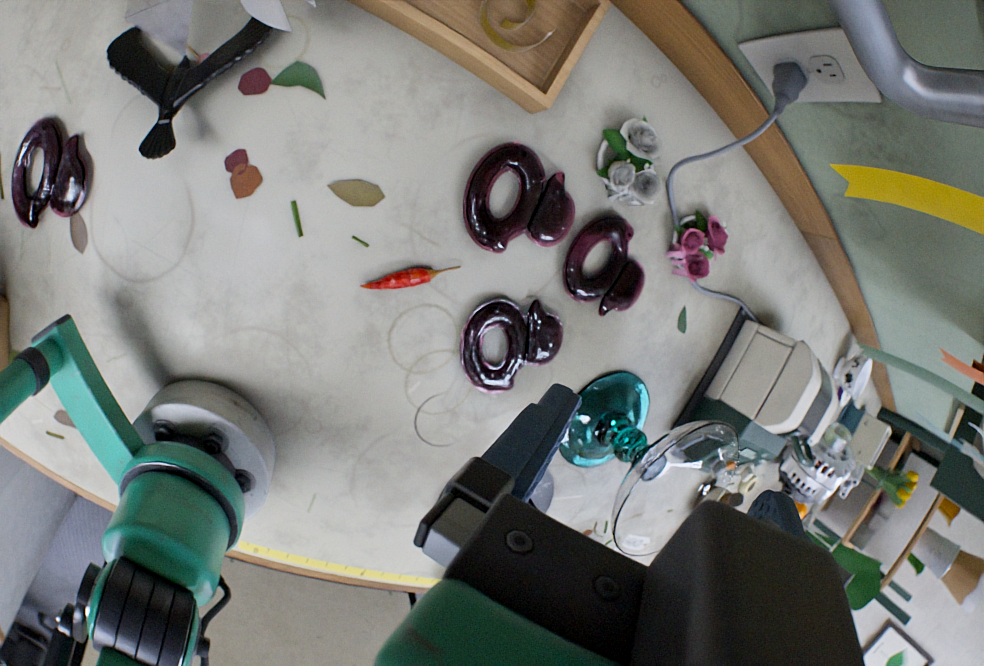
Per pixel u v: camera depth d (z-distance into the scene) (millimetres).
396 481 408
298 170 284
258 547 377
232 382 317
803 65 240
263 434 322
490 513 55
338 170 295
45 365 156
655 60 349
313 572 414
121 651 107
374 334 349
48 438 250
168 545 176
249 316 306
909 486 742
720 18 261
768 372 453
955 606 621
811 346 631
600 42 326
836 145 304
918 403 737
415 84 292
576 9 300
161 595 148
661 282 441
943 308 354
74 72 175
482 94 312
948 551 626
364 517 410
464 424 412
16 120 157
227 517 249
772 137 363
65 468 266
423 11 264
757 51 265
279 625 1058
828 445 613
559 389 119
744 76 314
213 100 241
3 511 433
